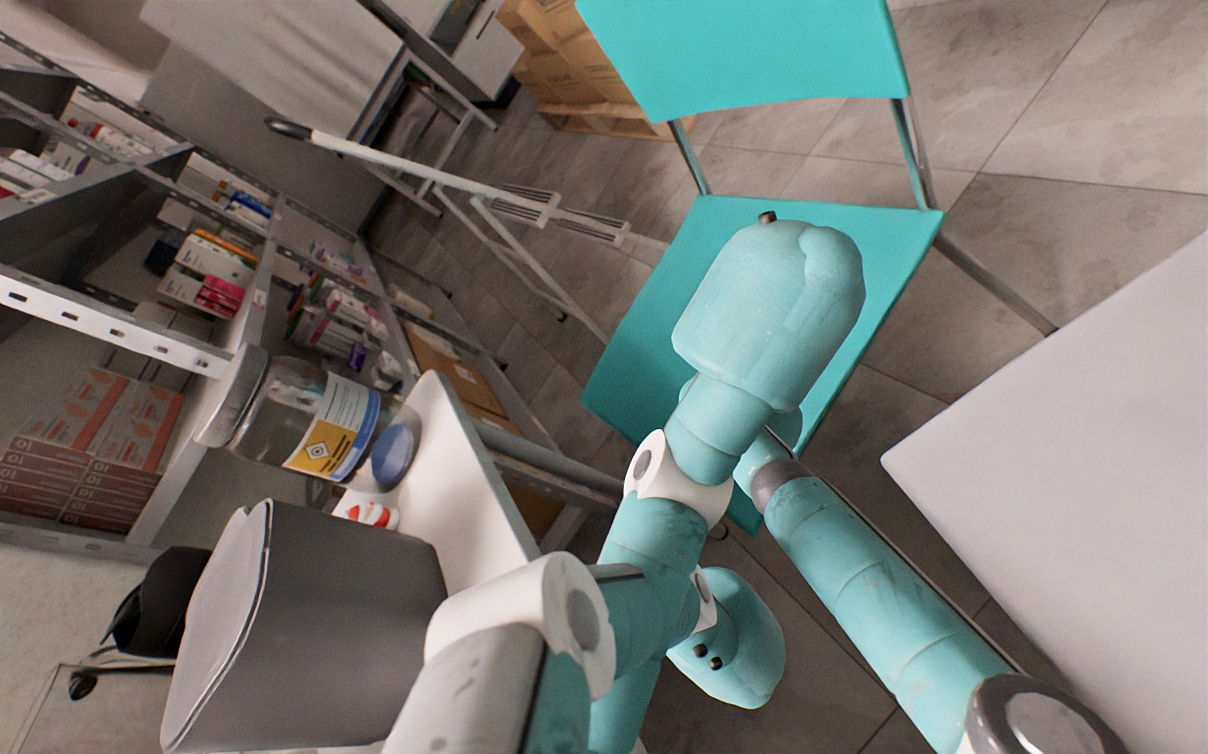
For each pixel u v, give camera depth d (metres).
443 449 0.588
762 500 0.100
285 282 2.549
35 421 0.797
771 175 1.481
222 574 0.432
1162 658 0.357
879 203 1.190
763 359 0.073
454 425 0.593
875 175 1.230
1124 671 0.368
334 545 0.422
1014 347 0.885
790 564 1.001
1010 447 0.463
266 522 0.403
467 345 2.044
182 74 4.284
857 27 0.482
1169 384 0.407
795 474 0.099
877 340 1.061
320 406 0.556
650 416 0.800
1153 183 0.842
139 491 0.859
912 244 0.608
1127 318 0.442
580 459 1.563
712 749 0.964
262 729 0.368
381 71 3.164
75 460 0.802
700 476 0.078
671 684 1.072
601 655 0.052
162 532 0.959
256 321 1.005
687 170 1.786
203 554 0.629
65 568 0.802
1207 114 0.829
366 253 2.395
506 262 1.760
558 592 0.050
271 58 2.921
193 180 3.318
